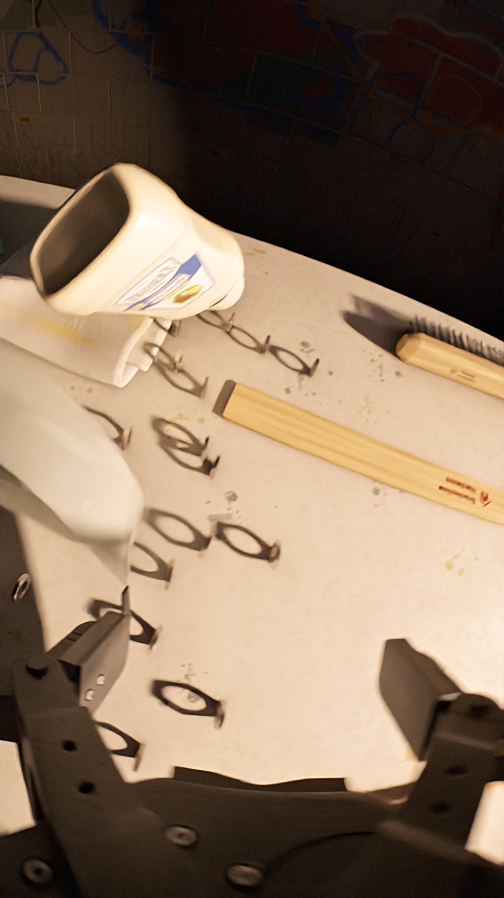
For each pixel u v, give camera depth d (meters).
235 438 0.208
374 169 1.191
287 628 0.151
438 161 1.079
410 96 0.939
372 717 0.125
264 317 0.271
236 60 1.003
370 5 0.746
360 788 0.100
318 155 1.217
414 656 0.075
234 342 0.251
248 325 0.263
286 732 0.118
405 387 0.259
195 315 0.259
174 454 0.195
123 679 0.123
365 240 1.448
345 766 0.108
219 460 0.184
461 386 0.273
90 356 0.212
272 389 0.234
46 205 0.310
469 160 1.030
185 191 1.504
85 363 0.210
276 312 0.277
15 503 0.159
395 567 0.177
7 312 0.218
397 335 0.292
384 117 1.027
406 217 1.298
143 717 0.114
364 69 0.918
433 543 0.189
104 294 0.140
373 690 0.134
